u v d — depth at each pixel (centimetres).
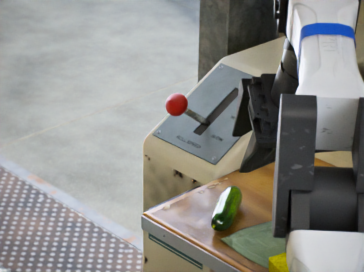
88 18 474.3
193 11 487.1
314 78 80.9
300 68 87.5
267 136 106.7
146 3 497.1
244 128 116.2
